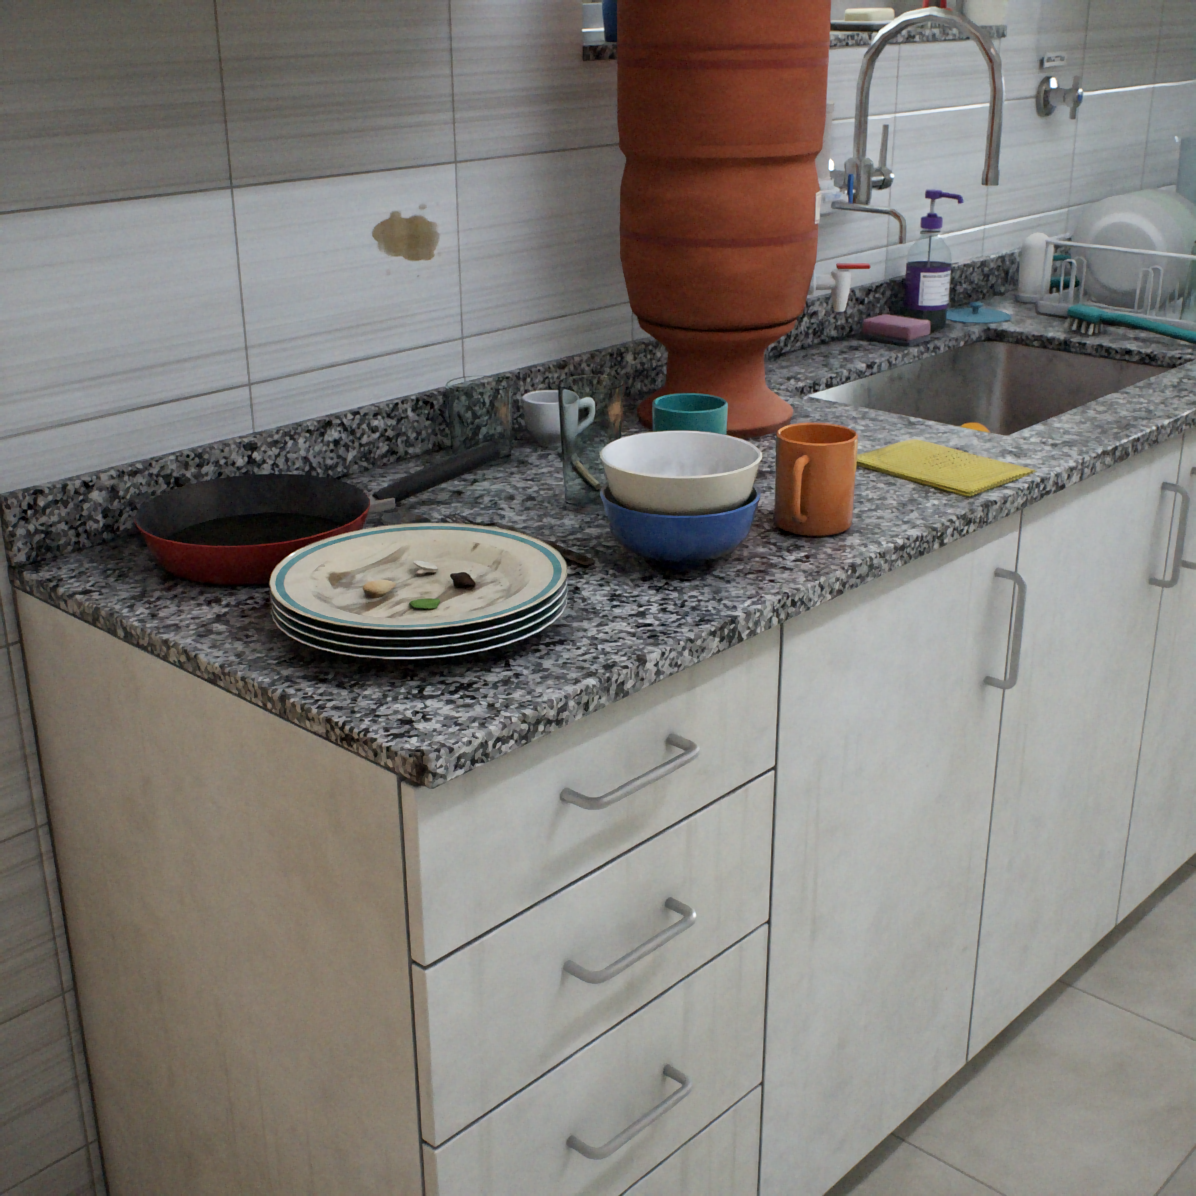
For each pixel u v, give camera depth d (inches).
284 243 63.26
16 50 53.26
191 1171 61.50
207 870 53.42
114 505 59.65
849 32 87.95
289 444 65.05
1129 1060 84.40
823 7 67.19
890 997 69.63
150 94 57.31
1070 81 107.50
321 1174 53.89
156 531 58.82
